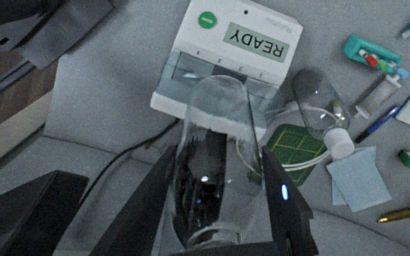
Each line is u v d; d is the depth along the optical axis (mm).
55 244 112
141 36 304
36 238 106
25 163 319
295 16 301
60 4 261
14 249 100
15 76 296
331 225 412
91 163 342
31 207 105
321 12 300
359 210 430
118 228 57
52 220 112
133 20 297
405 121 355
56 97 332
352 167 384
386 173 401
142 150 369
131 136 359
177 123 350
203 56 241
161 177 91
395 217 422
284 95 337
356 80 334
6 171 309
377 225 441
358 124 362
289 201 71
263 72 248
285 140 363
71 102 336
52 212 112
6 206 109
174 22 299
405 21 308
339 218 431
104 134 357
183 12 295
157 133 357
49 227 110
